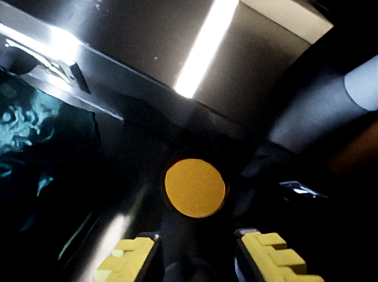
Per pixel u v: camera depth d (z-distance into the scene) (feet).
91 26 0.596
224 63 0.721
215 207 0.639
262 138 0.654
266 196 1.117
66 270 0.732
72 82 0.800
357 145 0.793
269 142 0.659
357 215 0.943
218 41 0.756
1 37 0.690
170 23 0.708
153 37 0.658
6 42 0.709
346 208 0.917
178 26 0.716
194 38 0.719
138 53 0.615
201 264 0.791
